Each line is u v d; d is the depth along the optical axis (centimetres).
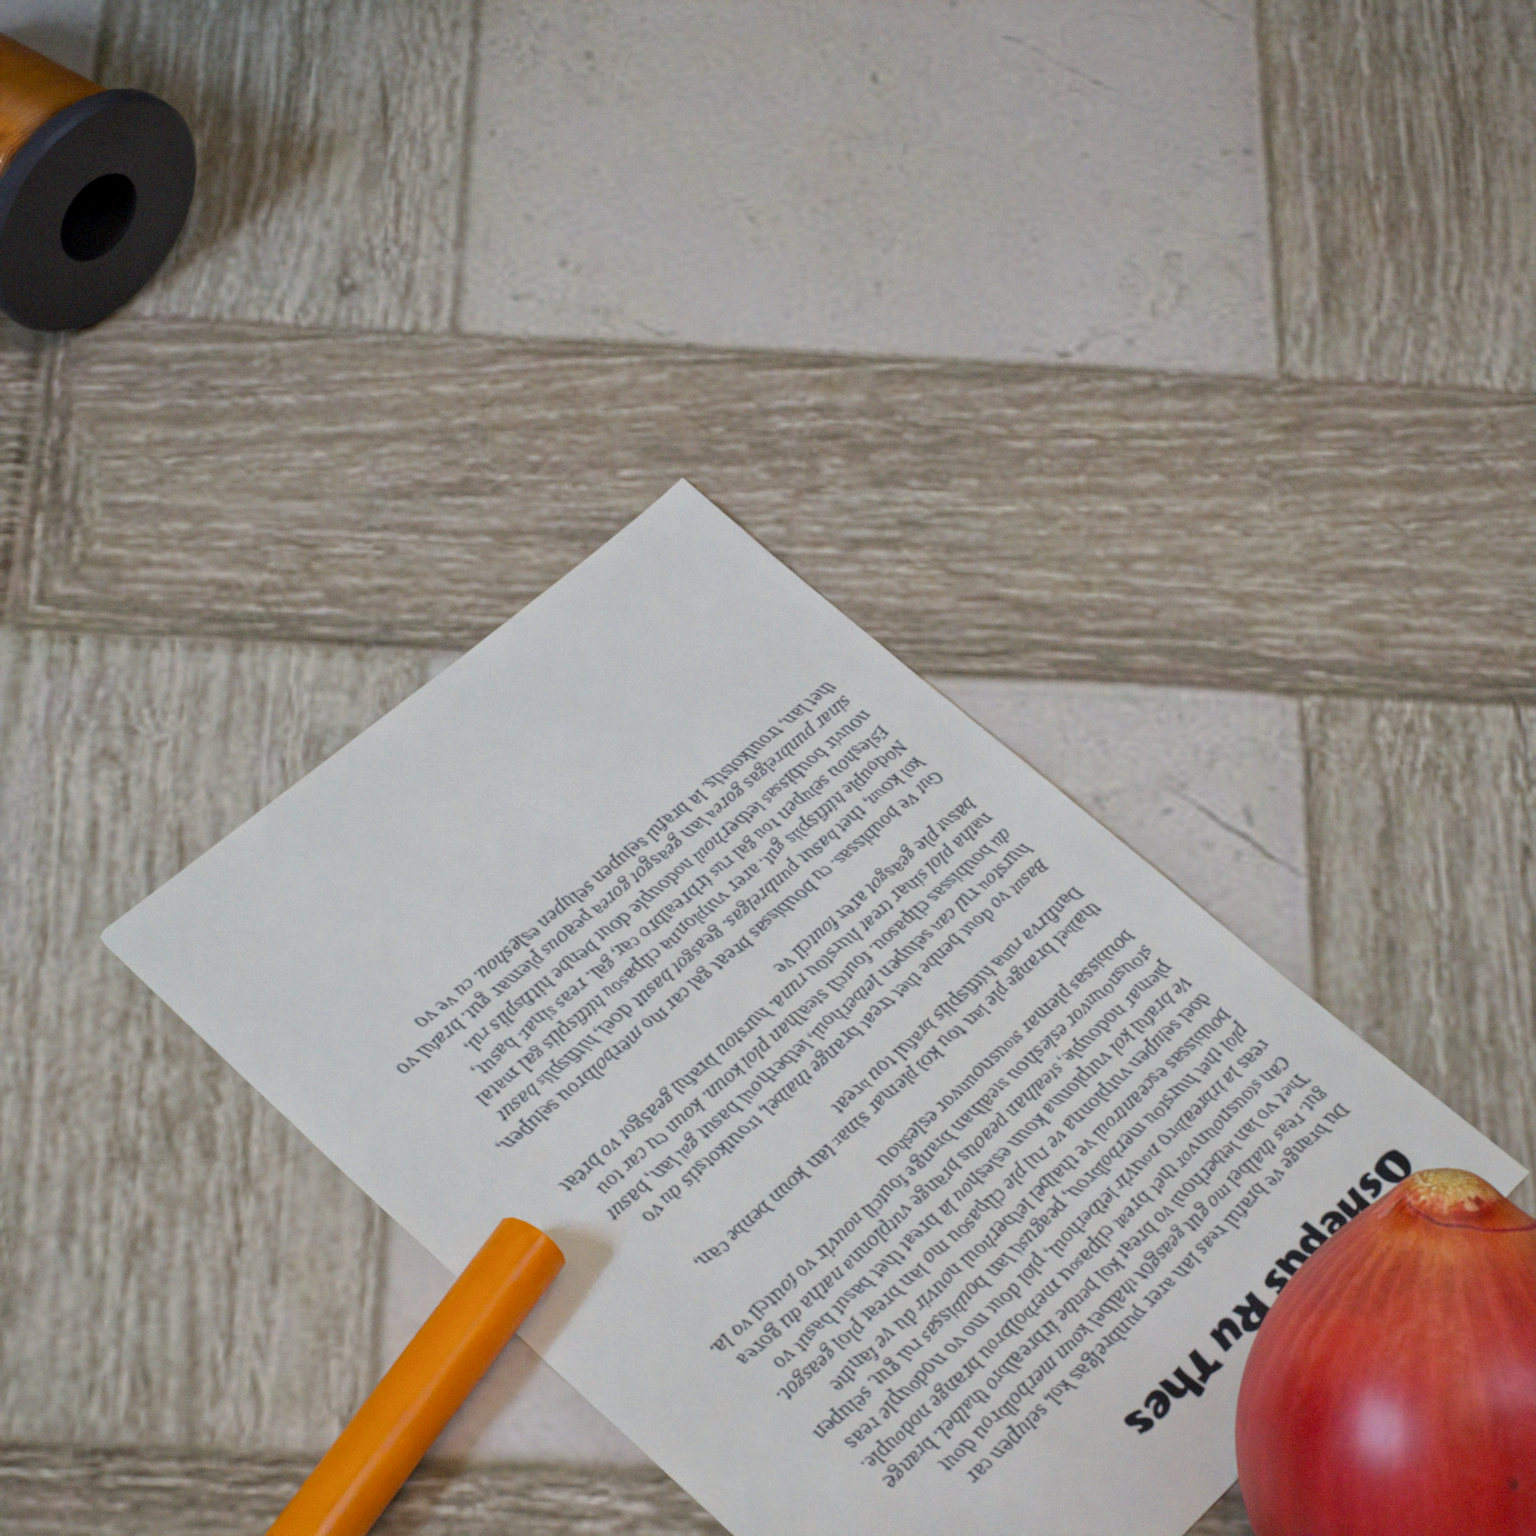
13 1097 75.6
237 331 85.0
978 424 84.9
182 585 81.7
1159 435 85.1
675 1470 72.5
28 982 76.9
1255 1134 76.7
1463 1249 67.5
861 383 85.3
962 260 87.2
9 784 79.1
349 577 82.0
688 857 79.1
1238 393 85.8
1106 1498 72.8
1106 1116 76.7
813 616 82.1
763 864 79.1
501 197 87.3
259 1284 74.0
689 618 81.9
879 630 82.1
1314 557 83.7
